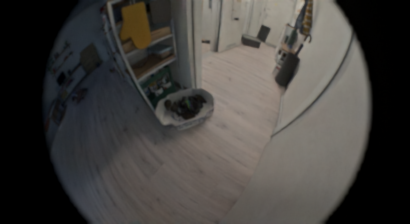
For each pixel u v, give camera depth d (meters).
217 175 0.539
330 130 0.129
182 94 0.812
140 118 0.768
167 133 0.706
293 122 0.458
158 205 0.372
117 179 0.411
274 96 0.991
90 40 1.079
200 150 0.643
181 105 0.765
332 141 0.104
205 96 0.853
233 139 0.696
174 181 0.500
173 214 0.346
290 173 0.227
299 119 0.401
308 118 0.288
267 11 1.886
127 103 0.865
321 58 0.286
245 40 1.896
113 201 0.267
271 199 0.211
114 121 0.720
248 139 0.694
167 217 0.323
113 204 0.247
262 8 1.902
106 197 0.258
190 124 0.678
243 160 0.598
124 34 0.264
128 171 0.481
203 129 0.741
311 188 0.090
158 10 0.316
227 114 0.829
